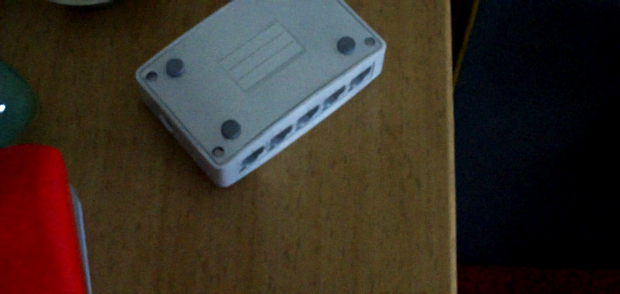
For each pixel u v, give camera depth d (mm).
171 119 455
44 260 389
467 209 1194
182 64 462
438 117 486
